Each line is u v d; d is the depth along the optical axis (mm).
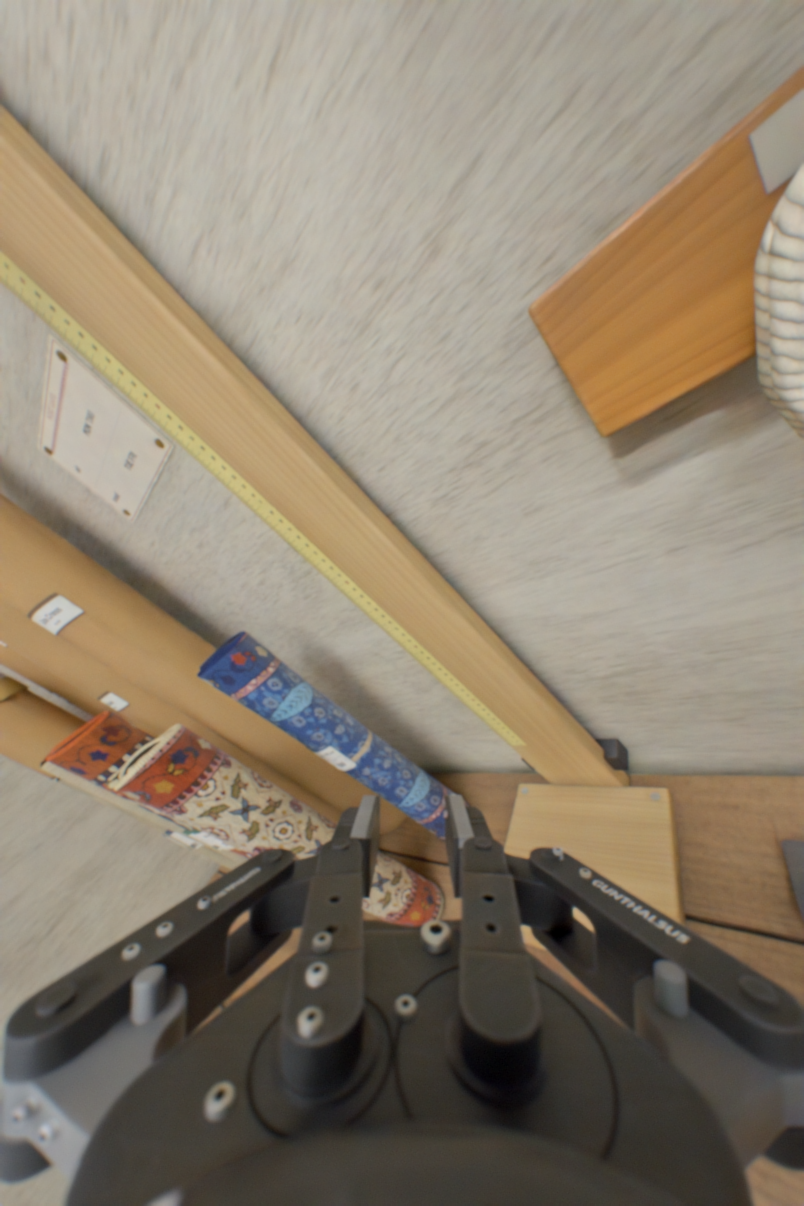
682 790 415
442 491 292
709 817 381
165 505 417
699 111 143
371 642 472
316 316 236
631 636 330
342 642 494
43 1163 59
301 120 179
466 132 165
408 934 81
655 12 133
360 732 472
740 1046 63
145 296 224
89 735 385
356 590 350
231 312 251
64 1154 54
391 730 640
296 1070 52
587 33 140
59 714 628
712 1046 64
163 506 419
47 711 616
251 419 259
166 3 168
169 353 245
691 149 150
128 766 344
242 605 513
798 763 372
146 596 591
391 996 67
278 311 241
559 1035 60
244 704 416
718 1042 65
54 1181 579
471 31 148
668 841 368
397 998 67
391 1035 60
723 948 304
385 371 245
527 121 158
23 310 303
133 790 316
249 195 205
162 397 271
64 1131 54
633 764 469
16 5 184
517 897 105
